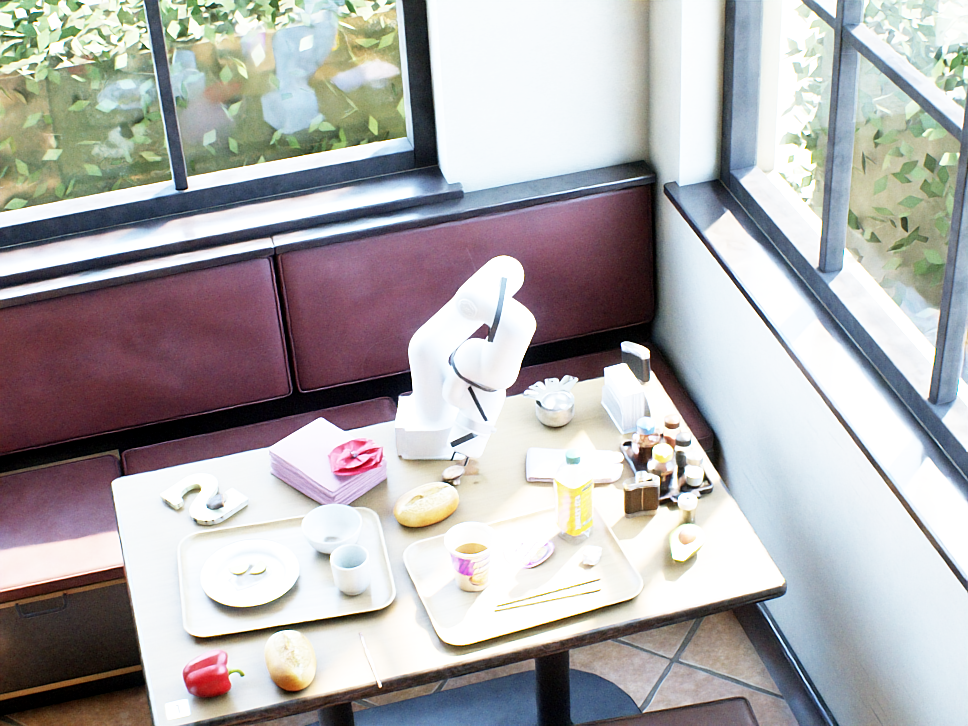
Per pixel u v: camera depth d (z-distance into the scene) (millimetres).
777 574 3144
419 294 4008
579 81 3895
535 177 4011
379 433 3568
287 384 4041
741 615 4011
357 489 3379
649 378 3614
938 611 2977
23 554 3726
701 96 3768
